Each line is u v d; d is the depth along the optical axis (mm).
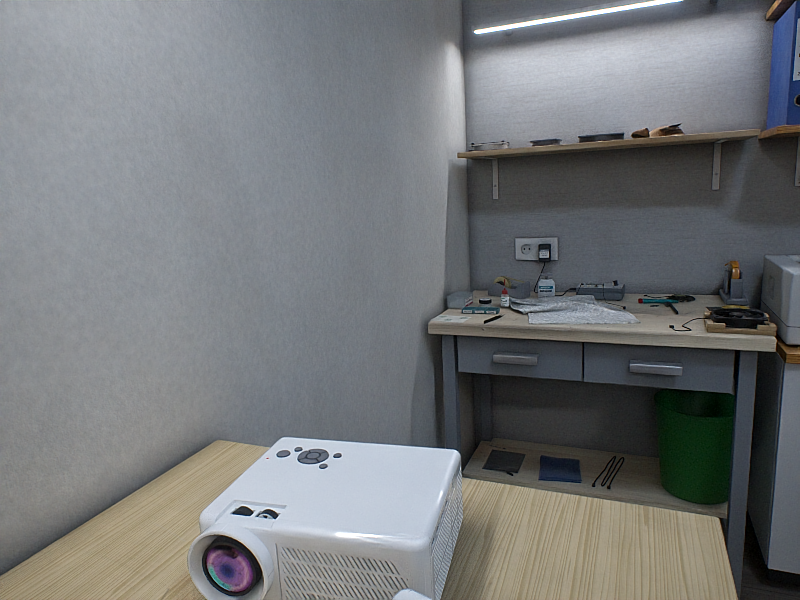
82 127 664
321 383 1187
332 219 1211
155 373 774
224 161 892
